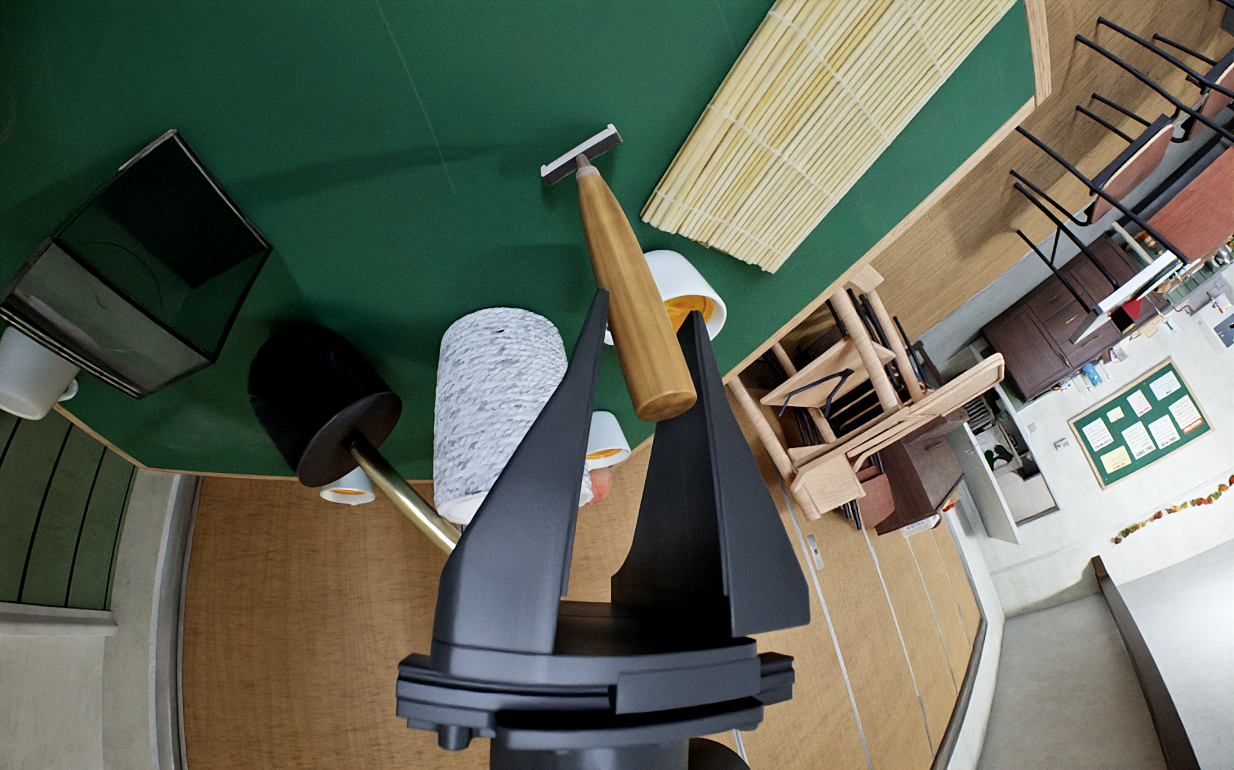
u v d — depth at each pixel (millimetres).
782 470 855
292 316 167
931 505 1285
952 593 1847
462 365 196
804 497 799
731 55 115
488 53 97
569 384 70
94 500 225
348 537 588
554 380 212
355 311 184
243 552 443
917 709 1069
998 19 80
